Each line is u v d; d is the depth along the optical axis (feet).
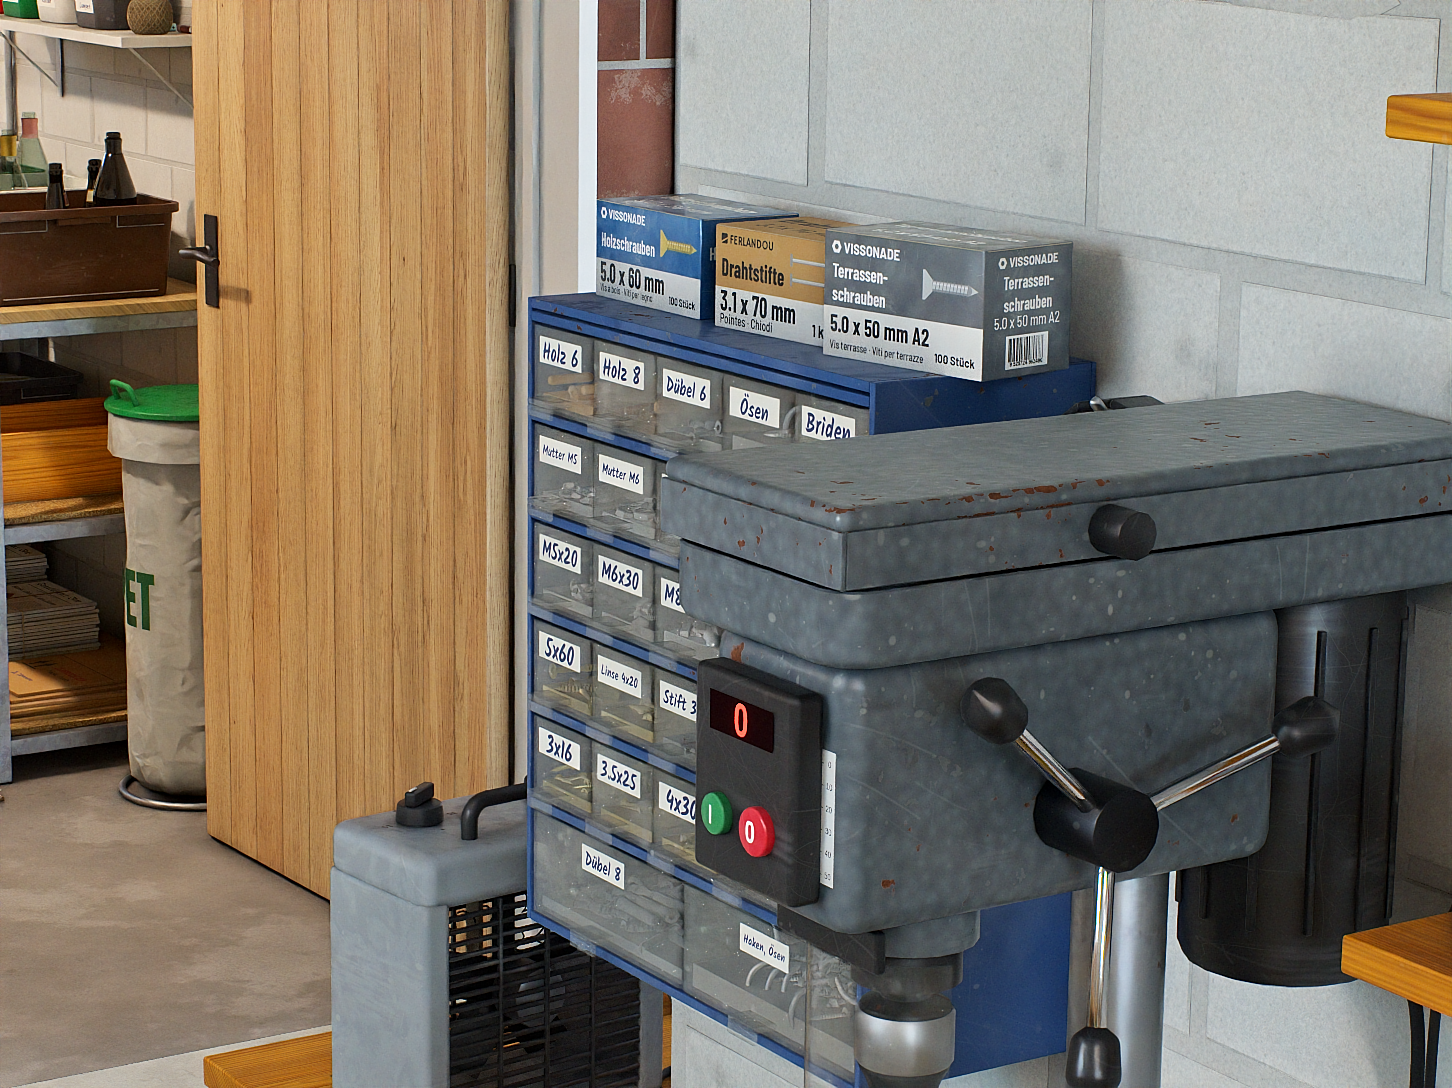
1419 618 5.528
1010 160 6.312
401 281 16.713
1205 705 5.112
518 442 16.247
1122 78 6.017
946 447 5.081
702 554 4.933
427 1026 7.679
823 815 4.821
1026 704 4.922
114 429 19.478
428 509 16.737
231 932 17.629
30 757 20.823
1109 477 4.876
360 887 7.817
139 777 19.943
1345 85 5.546
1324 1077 5.837
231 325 18.288
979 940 6.253
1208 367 5.904
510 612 18.067
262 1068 8.464
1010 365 5.959
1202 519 4.971
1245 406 5.470
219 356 18.447
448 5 16.057
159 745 19.763
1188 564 4.976
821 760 4.803
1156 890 5.272
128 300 20.216
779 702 4.788
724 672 4.909
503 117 15.942
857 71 6.695
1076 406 5.880
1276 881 5.352
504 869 7.736
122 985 16.815
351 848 7.826
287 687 18.206
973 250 5.888
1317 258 5.643
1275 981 5.391
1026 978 6.332
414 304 16.631
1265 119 5.715
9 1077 15.580
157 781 19.848
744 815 4.867
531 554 6.989
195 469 19.400
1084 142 6.125
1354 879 5.367
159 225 20.283
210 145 18.261
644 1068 8.107
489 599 16.376
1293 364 5.720
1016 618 4.818
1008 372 5.958
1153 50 5.939
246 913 17.935
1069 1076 4.888
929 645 4.742
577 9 15.376
